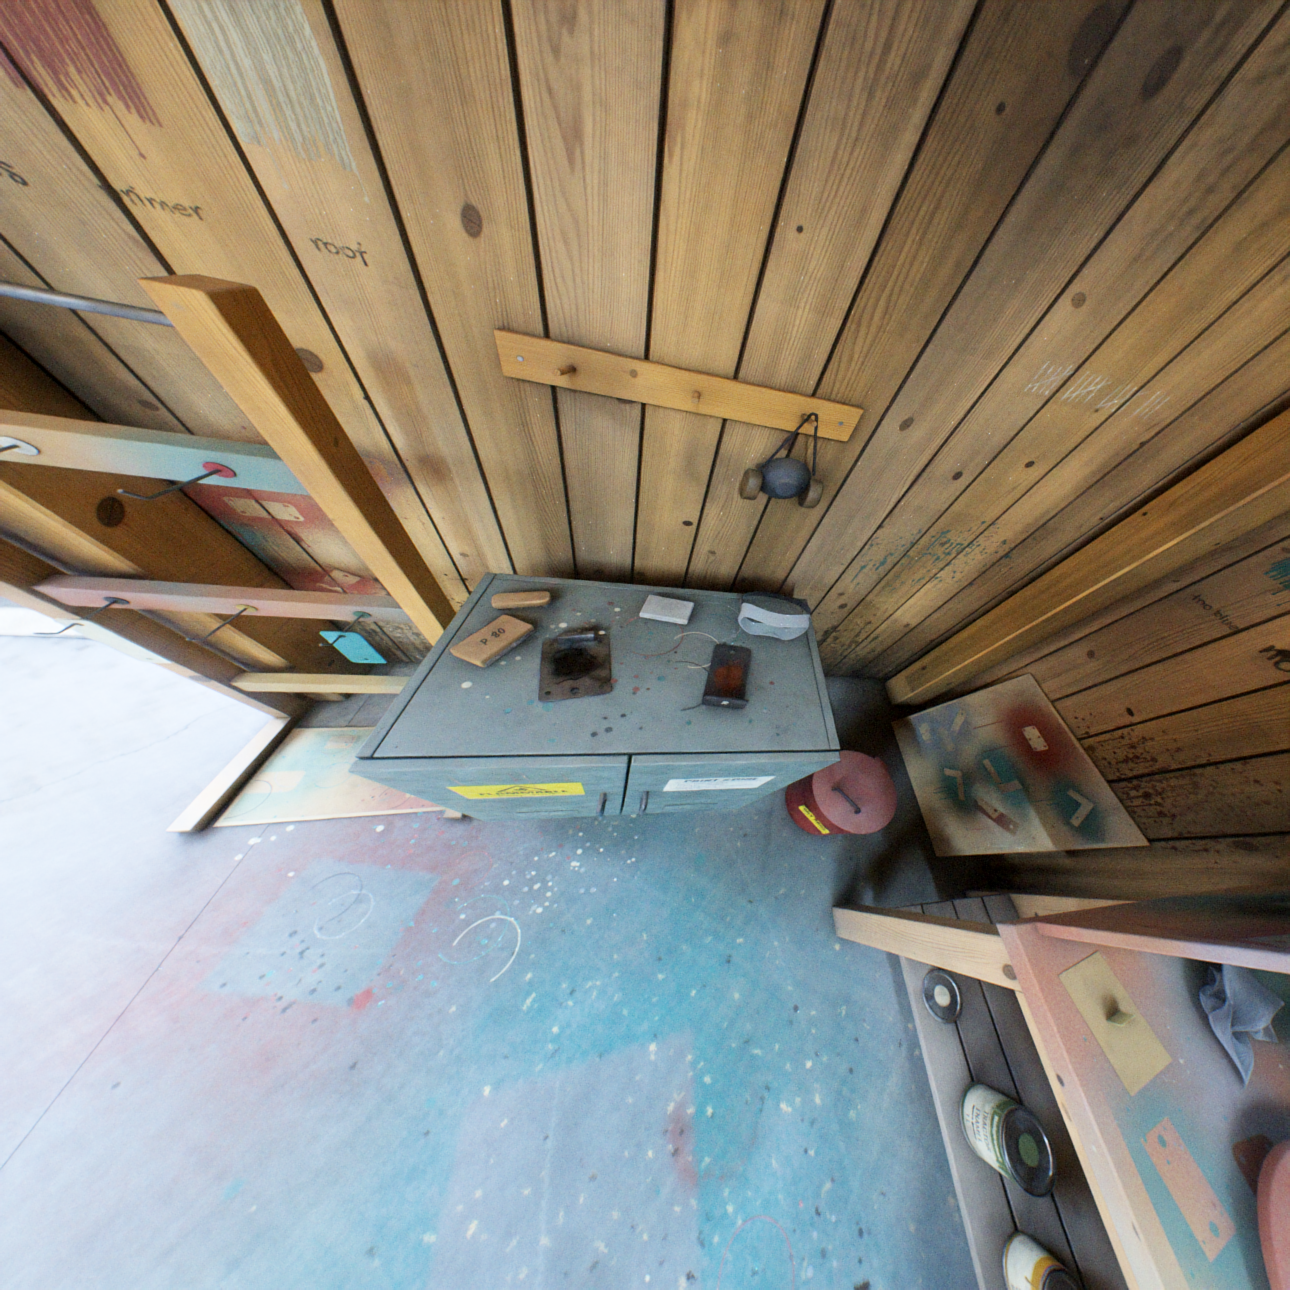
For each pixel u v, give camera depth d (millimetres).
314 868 1006
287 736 1199
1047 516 1030
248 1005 833
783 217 509
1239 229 554
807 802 1220
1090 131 466
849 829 1115
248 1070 777
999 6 391
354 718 1281
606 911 1071
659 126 441
